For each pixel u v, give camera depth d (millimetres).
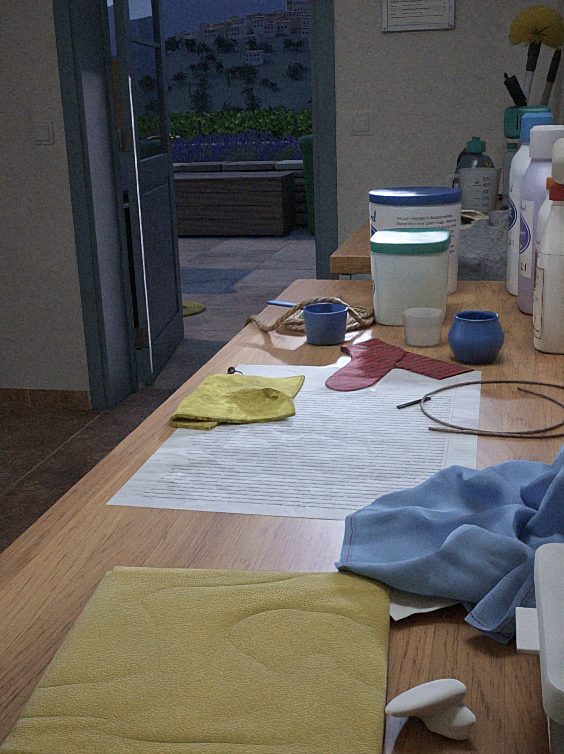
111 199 3686
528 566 554
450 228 1470
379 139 3216
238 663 524
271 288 6065
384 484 780
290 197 8520
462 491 747
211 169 8890
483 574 571
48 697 495
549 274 1120
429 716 474
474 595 569
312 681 506
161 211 4334
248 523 718
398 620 577
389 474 800
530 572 554
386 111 3183
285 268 6766
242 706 487
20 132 3503
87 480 813
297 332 1301
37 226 3599
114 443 3383
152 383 4053
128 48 3688
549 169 1302
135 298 4588
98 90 3533
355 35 3134
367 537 684
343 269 1746
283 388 1034
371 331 1292
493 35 3038
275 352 1203
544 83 3045
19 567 662
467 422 920
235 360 1172
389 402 989
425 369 1094
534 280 1272
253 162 8957
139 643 542
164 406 1004
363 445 869
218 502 757
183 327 4840
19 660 550
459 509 721
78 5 3341
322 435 899
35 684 526
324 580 602
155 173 4183
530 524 633
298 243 7919
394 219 1460
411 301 1297
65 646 540
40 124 3467
